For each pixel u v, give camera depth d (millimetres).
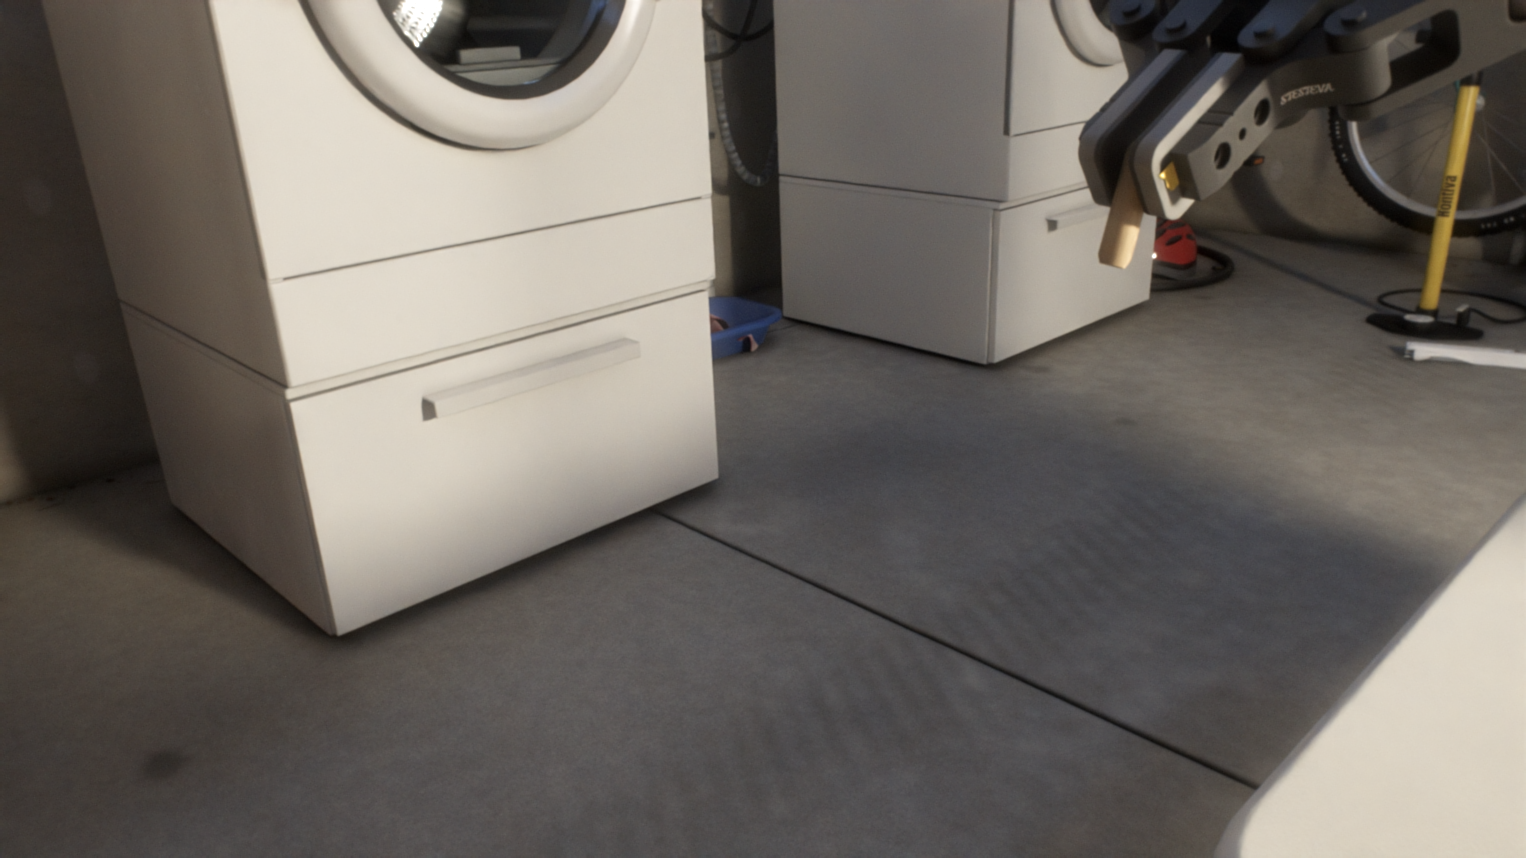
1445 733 278
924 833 1126
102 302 2013
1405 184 3276
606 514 1756
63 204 1935
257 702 1381
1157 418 2151
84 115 1629
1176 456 1979
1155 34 286
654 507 1861
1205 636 1441
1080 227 2547
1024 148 2285
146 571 1715
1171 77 276
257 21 1211
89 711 1377
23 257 1913
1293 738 1244
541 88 1436
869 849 1108
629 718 1322
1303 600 1514
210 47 1211
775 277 3205
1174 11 288
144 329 1725
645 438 1775
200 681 1429
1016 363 2489
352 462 1434
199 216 1393
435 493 1530
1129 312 2832
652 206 1665
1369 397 2214
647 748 1269
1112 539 1697
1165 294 2977
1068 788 1181
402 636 1512
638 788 1205
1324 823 250
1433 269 2557
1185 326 2702
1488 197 3136
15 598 1651
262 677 1432
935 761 1229
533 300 1545
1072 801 1162
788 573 1645
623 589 1609
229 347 1454
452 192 1419
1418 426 2067
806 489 1906
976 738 1264
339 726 1329
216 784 1238
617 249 1625
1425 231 2945
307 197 1294
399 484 1489
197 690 1410
